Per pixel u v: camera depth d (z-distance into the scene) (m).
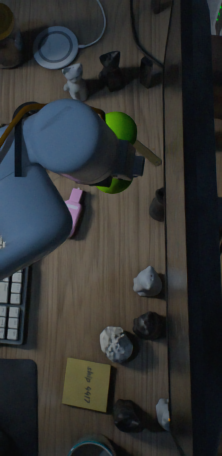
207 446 0.505
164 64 0.897
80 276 1.066
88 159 0.553
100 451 0.979
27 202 0.561
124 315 1.033
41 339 1.052
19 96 1.188
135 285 1.029
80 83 1.102
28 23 1.228
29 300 1.074
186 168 0.571
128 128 0.842
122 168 0.680
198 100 0.593
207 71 0.618
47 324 1.056
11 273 0.571
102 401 0.996
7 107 1.187
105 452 0.977
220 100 1.002
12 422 1.022
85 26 1.198
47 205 0.563
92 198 1.100
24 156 0.575
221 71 0.952
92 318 1.043
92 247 1.076
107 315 1.039
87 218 1.092
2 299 1.055
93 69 1.169
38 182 0.572
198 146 0.578
